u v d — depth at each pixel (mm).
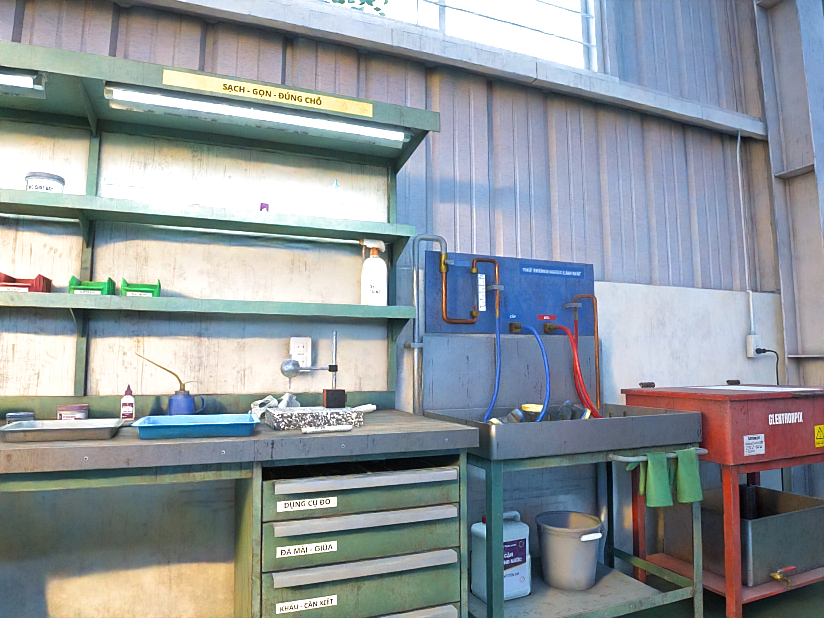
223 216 1727
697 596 1931
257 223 1835
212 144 1958
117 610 1726
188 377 1856
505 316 2365
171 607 1787
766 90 3105
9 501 1645
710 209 3160
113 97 1518
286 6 2084
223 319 1917
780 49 3127
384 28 2233
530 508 2332
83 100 1593
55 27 1962
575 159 2813
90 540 1718
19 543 1644
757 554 2068
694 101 2986
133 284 1778
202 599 1825
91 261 1767
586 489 2449
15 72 1387
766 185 3209
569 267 2518
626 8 3067
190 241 1900
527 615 1733
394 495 1415
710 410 2043
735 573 1934
